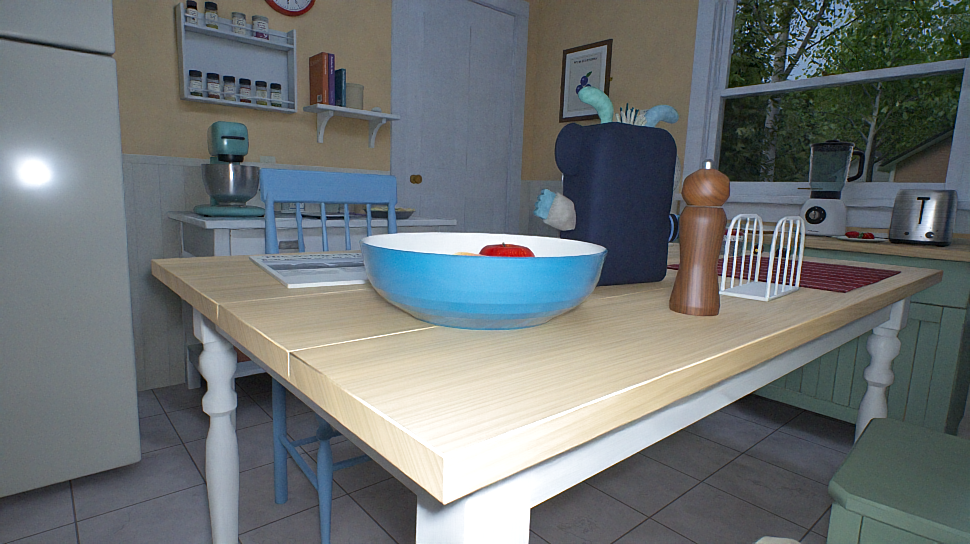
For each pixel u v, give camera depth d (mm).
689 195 581
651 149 748
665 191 774
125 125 2041
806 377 1942
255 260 859
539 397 331
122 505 1416
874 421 1053
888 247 1707
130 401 1522
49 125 1322
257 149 2373
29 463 1388
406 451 279
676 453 1824
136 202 2094
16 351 1340
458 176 3159
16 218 1305
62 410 1419
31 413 1377
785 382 2000
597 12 3052
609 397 339
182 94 2104
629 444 480
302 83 2464
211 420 890
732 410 2222
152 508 1408
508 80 3316
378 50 2694
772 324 557
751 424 2088
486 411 306
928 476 842
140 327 2162
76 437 1448
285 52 2389
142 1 2023
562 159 724
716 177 567
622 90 2961
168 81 2114
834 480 819
